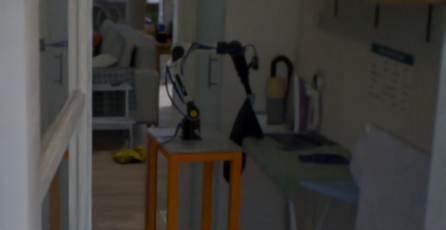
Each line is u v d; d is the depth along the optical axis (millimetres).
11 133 984
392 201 2699
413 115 3543
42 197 1152
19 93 972
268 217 5122
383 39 3802
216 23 4909
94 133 8439
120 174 7084
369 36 3944
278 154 4019
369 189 2848
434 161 2219
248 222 5116
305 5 4751
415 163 2547
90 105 1821
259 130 4316
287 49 4888
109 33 8981
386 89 3774
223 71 4878
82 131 1747
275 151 4072
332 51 4383
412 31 3535
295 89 4455
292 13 4841
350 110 4176
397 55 3663
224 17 4807
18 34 956
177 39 5436
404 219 2624
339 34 4289
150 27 9450
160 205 6321
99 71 7992
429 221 2252
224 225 5104
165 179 6959
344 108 4248
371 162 2834
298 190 4931
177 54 4185
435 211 2220
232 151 4137
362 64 4026
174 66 4220
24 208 1004
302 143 4167
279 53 4888
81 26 1695
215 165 5010
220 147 4150
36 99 1054
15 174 995
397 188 2665
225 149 4129
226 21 4811
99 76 7999
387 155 2733
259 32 4846
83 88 1731
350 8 4148
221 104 4927
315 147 4153
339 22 4285
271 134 4406
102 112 8053
